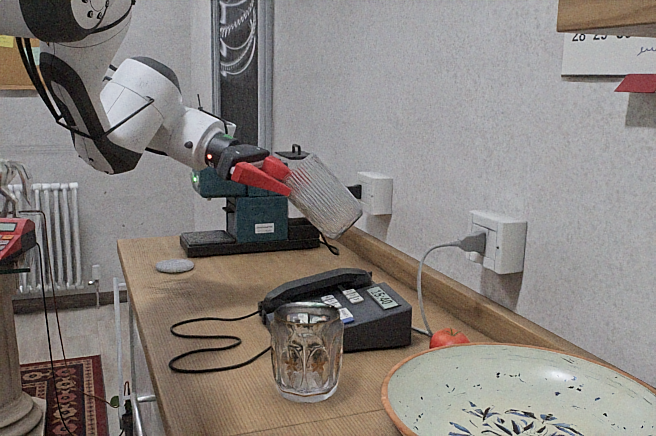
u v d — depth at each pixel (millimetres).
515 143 1028
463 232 1181
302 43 1938
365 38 1526
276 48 2184
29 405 2384
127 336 3362
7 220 2036
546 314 981
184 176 3850
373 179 1417
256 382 900
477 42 1109
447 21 1193
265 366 950
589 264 893
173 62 3702
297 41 1980
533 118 985
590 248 889
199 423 791
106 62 797
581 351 900
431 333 1003
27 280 3608
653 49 768
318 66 1824
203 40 3356
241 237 1536
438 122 1241
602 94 854
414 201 1347
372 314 1012
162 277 1358
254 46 2409
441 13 1210
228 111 2869
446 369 853
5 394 2299
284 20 2087
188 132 1014
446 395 824
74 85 787
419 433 729
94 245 3745
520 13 999
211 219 3418
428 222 1298
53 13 559
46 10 557
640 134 800
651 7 412
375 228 1531
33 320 3554
